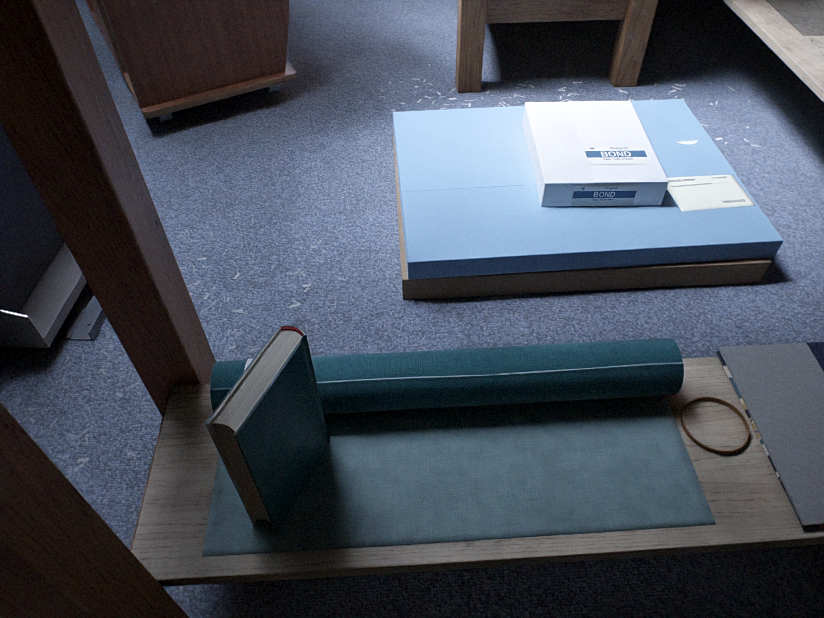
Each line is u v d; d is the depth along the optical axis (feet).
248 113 5.001
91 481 2.832
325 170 4.454
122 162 1.786
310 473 2.109
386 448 2.187
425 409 2.295
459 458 2.158
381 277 3.710
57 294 3.490
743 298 3.561
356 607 2.454
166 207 4.189
